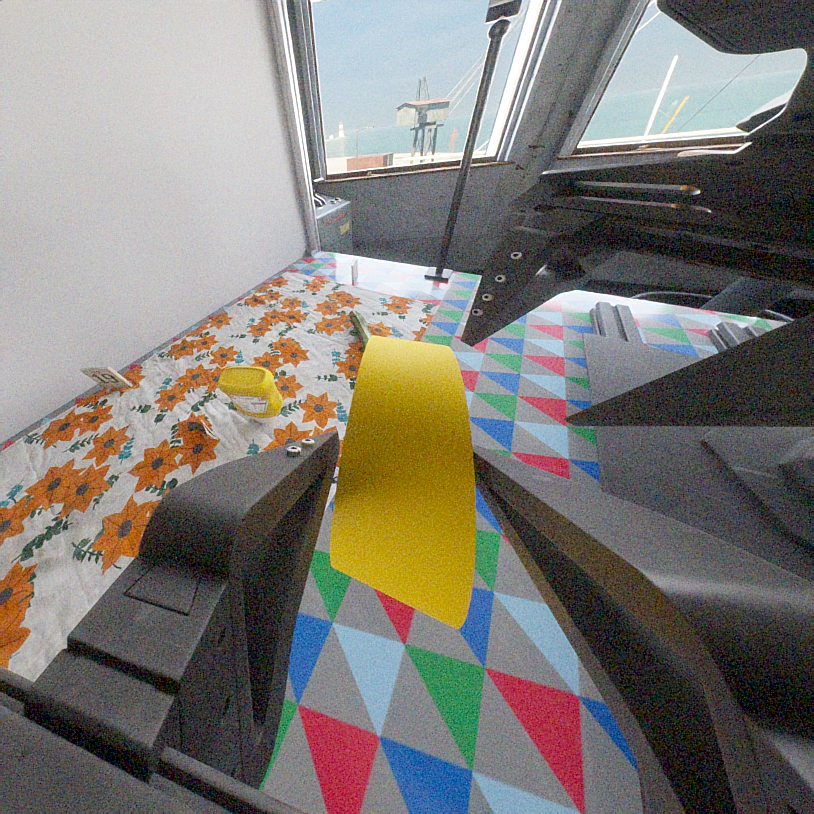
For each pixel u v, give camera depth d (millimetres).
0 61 319
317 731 193
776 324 456
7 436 441
